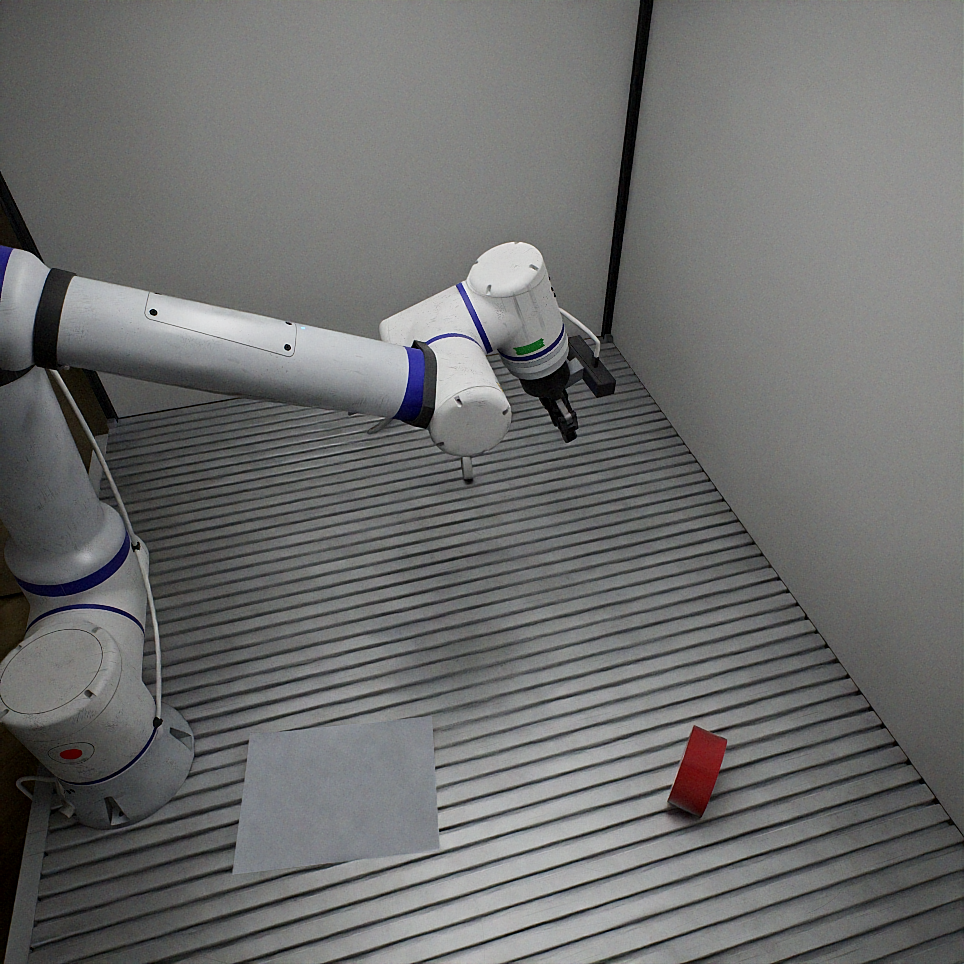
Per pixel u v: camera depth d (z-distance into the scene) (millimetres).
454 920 984
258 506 1546
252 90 1365
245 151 1434
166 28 1266
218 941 971
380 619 1335
